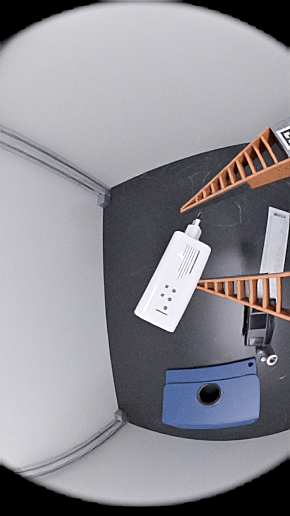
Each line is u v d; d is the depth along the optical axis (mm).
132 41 78
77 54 88
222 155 358
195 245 106
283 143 51
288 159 51
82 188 486
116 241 512
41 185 344
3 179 242
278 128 50
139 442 257
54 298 344
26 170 298
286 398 145
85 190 498
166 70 148
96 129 297
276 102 138
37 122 224
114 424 341
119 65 134
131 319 442
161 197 447
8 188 257
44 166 343
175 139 347
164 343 378
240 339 281
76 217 451
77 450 166
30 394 193
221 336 307
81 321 402
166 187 442
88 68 129
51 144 309
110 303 491
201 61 111
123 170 474
